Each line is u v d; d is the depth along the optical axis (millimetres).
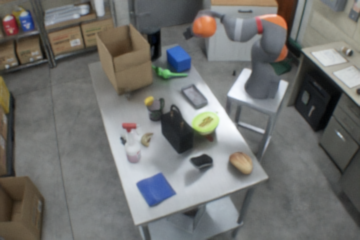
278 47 1610
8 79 3687
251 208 2452
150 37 2185
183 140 1660
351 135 2398
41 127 3101
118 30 2149
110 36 2149
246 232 2306
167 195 1551
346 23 2785
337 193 2508
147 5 4080
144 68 2035
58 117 3200
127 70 1976
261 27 1625
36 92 3493
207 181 1614
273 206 2456
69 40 3664
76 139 2987
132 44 2261
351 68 2534
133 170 1667
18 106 3331
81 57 3961
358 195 2188
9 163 2605
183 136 1636
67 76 3687
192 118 1933
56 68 3810
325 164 2730
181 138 1640
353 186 2227
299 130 3032
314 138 2954
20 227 2033
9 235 2118
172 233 2060
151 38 2194
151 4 4090
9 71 3807
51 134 3033
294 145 2899
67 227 2338
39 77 3692
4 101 2992
